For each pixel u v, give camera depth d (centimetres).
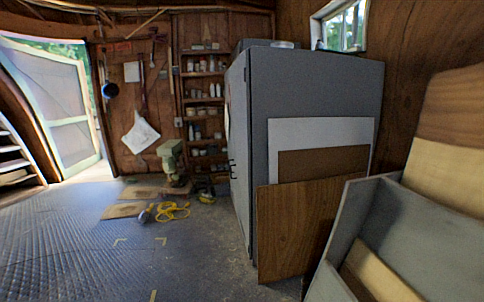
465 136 34.6
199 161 252.3
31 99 181.4
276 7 183.7
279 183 80.3
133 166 240.6
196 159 234.2
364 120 81.9
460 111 35.0
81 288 87.0
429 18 56.7
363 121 81.9
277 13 184.7
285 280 95.0
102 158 315.4
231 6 180.7
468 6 50.4
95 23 167.7
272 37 203.6
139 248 118.7
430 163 40.9
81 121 256.4
